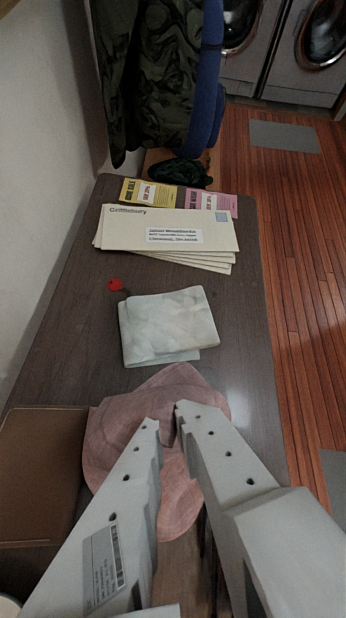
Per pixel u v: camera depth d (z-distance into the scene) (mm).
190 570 256
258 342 378
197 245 441
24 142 316
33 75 326
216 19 821
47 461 267
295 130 2312
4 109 281
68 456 270
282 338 1282
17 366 354
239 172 1938
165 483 254
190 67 424
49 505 252
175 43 397
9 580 242
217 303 404
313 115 2461
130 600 50
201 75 905
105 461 109
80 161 482
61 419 286
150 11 370
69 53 413
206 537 267
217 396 231
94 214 468
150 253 429
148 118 459
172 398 116
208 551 263
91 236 441
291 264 1539
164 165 977
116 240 425
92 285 393
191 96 455
